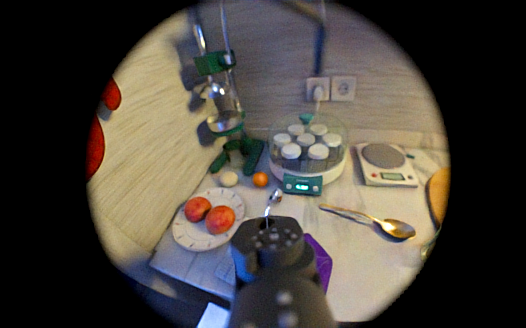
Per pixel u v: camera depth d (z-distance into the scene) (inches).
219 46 20.61
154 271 15.05
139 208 14.23
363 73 18.76
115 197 11.93
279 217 7.41
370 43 16.29
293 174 17.83
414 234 12.47
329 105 22.64
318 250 13.43
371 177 18.13
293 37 18.13
